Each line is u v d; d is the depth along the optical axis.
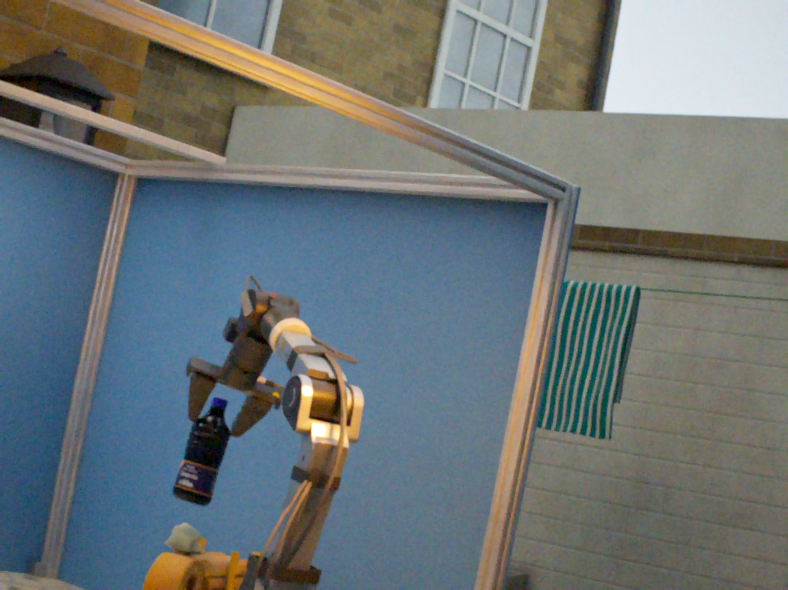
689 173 7.143
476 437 2.545
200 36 1.931
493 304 2.573
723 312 4.603
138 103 8.699
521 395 2.476
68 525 3.145
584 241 4.955
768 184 6.866
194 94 8.979
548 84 11.268
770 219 6.830
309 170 2.849
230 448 2.891
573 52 11.447
